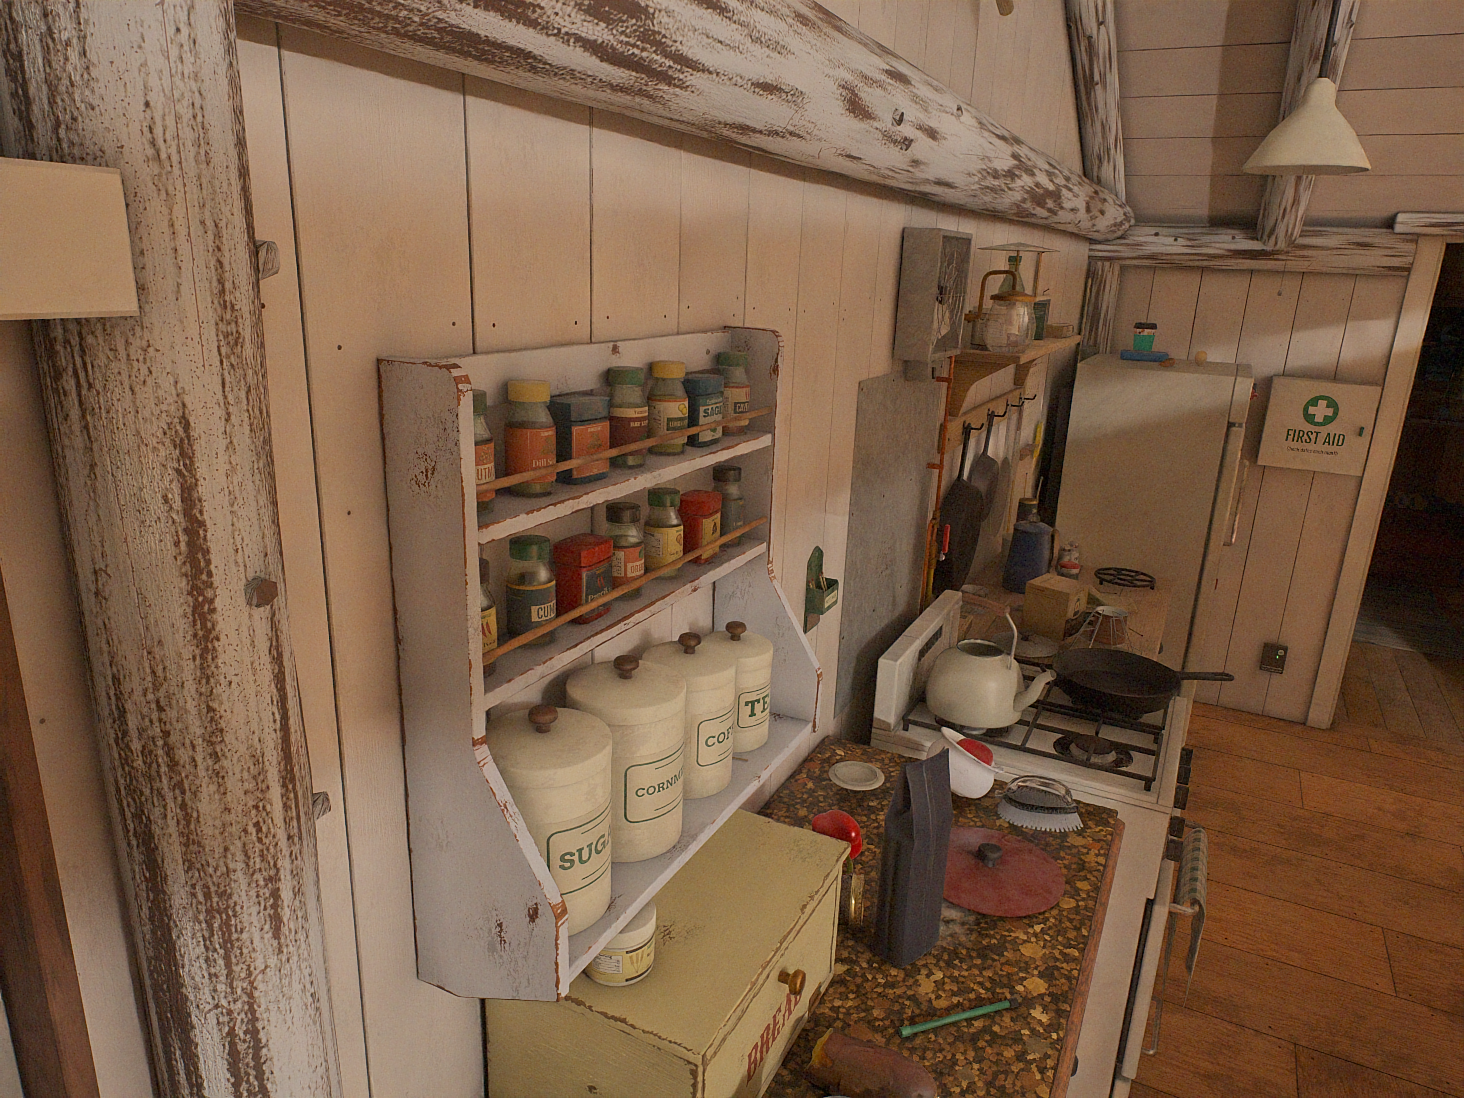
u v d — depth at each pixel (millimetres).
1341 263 3625
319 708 766
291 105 658
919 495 2258
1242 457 4037
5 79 473
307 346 702
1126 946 1844
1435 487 6514
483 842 837
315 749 769
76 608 566
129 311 486
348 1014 851
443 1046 982
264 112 641
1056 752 1913
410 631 814
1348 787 3664
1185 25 2922
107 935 638
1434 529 6119
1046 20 2627
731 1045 972
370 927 858
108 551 534
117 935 644
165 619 547
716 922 1063
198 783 576
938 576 2444
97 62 468
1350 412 3712
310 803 663
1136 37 3016
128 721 564
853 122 1193
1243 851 3228
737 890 1119
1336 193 3513
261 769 598
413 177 763
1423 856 3240
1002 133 1847
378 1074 900
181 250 505
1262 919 2888
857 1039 1105
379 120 725
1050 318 3451
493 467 815
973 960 1317
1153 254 3888
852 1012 1217
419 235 778
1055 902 1433
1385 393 3748
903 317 1877
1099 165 3454
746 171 1250
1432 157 3215
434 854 870
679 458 1080
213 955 609
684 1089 914
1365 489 3855
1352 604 3972
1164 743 1968
